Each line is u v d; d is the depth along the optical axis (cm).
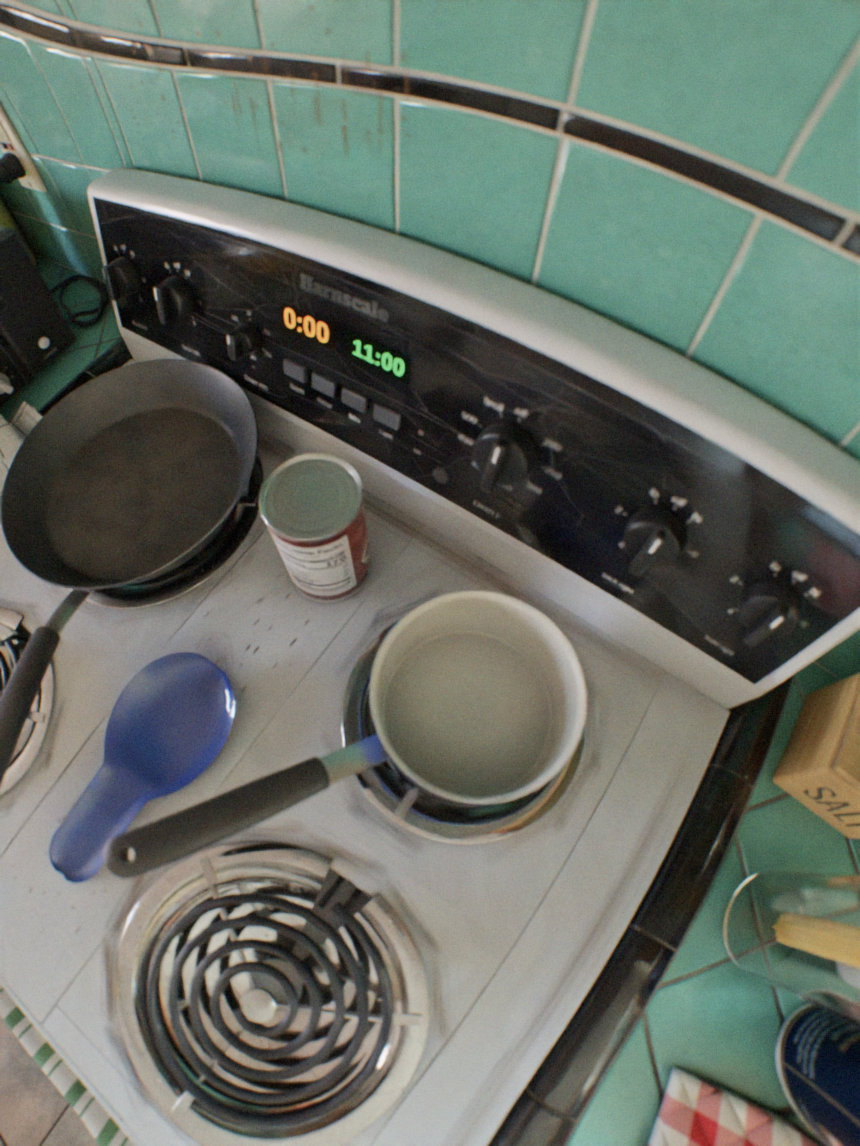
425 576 46.6
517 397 32.9
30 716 40.2
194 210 36.7
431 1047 31.0
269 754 40.1
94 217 43.3
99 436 50.9
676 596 35.9
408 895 35.8
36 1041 36.1
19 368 53.8
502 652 41.2
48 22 33.5
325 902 34.5
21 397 56.9
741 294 24.3
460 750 38.0
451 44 21.6
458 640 41.6
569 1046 30.3
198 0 25.9
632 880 35.9
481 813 38.8
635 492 32.4
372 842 37.4
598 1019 30.9
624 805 38.3
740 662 36.1
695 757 39.7
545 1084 29.1
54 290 64.9
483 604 36.9
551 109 22.0
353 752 32.3
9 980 31.5
